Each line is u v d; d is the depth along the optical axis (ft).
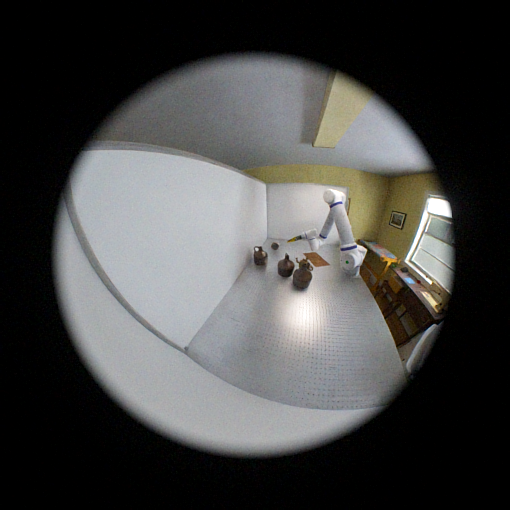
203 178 1.510
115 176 0.423
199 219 1.643
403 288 2.418
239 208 2.854
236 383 0.985
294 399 0.712
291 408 0.532
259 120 1.981
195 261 1.686
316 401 0.611
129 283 0.727
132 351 0.244
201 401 0.250
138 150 0.508
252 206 3.690
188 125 1.679
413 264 2.483
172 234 1.225
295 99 1.058
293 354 1.330
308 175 6.135
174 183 1.073
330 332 1.519
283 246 5.156
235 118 1.827
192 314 1.648
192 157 1.142
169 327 1.180
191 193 1.377
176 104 0.842
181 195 1.227
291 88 0.767
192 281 1.650
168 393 0.175
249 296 2.615
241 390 0.857
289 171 6.474
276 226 5.847
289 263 3.040
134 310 0.716
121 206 0.572
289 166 6.282
